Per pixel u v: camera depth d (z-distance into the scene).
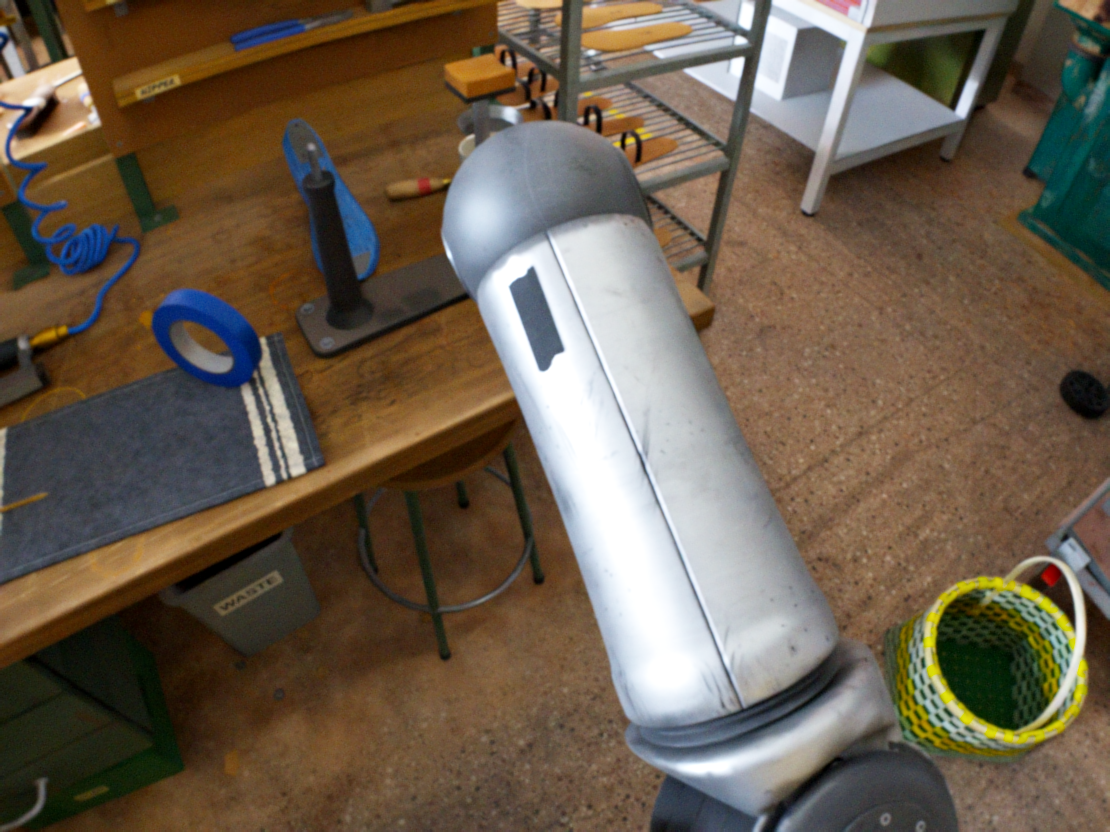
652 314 0.259
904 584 1.593
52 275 0.874
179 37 0.801
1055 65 3.250
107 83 0.782
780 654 0.221
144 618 1.437
